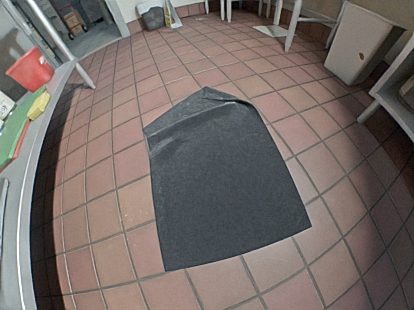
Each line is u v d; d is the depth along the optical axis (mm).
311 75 648
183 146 505
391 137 446
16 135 280
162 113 593
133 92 694
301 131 495
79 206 448
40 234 401
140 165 494
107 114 644
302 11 835
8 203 201
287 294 288
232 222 387
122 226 409
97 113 663
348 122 498
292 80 630
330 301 256
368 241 304
